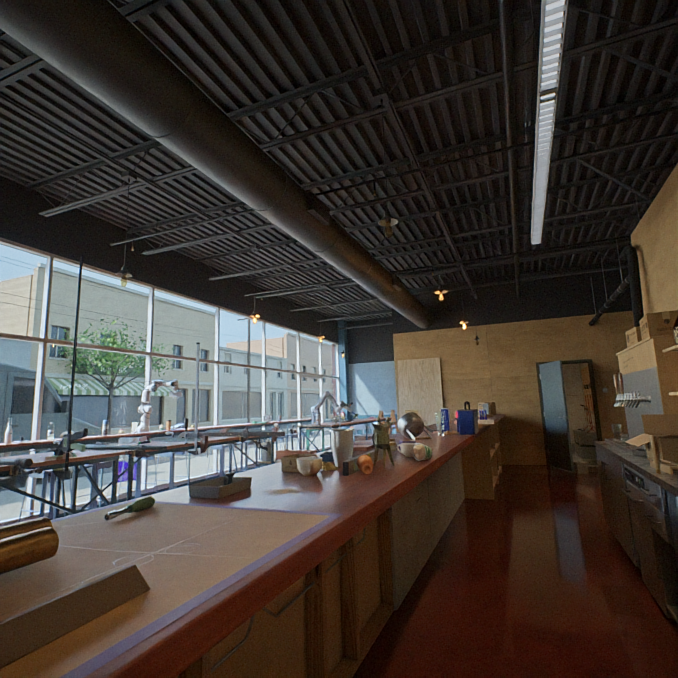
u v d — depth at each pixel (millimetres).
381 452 2139
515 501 5894
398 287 7266
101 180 5310
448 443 2859
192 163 3232
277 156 4989
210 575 694
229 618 610
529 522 4854
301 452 5306
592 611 2776
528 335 9532
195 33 3332
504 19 2595
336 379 14168
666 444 2887
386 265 8998
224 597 612
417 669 2227
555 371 8583
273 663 1718
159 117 2715
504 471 8458
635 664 2210
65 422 9453
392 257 8415
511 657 2305
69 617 537
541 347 9396
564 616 2723
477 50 3578
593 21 3294
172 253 7636
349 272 5914
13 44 3378
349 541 2364
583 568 3485
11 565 677
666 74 2783
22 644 482
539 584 3209
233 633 1515
